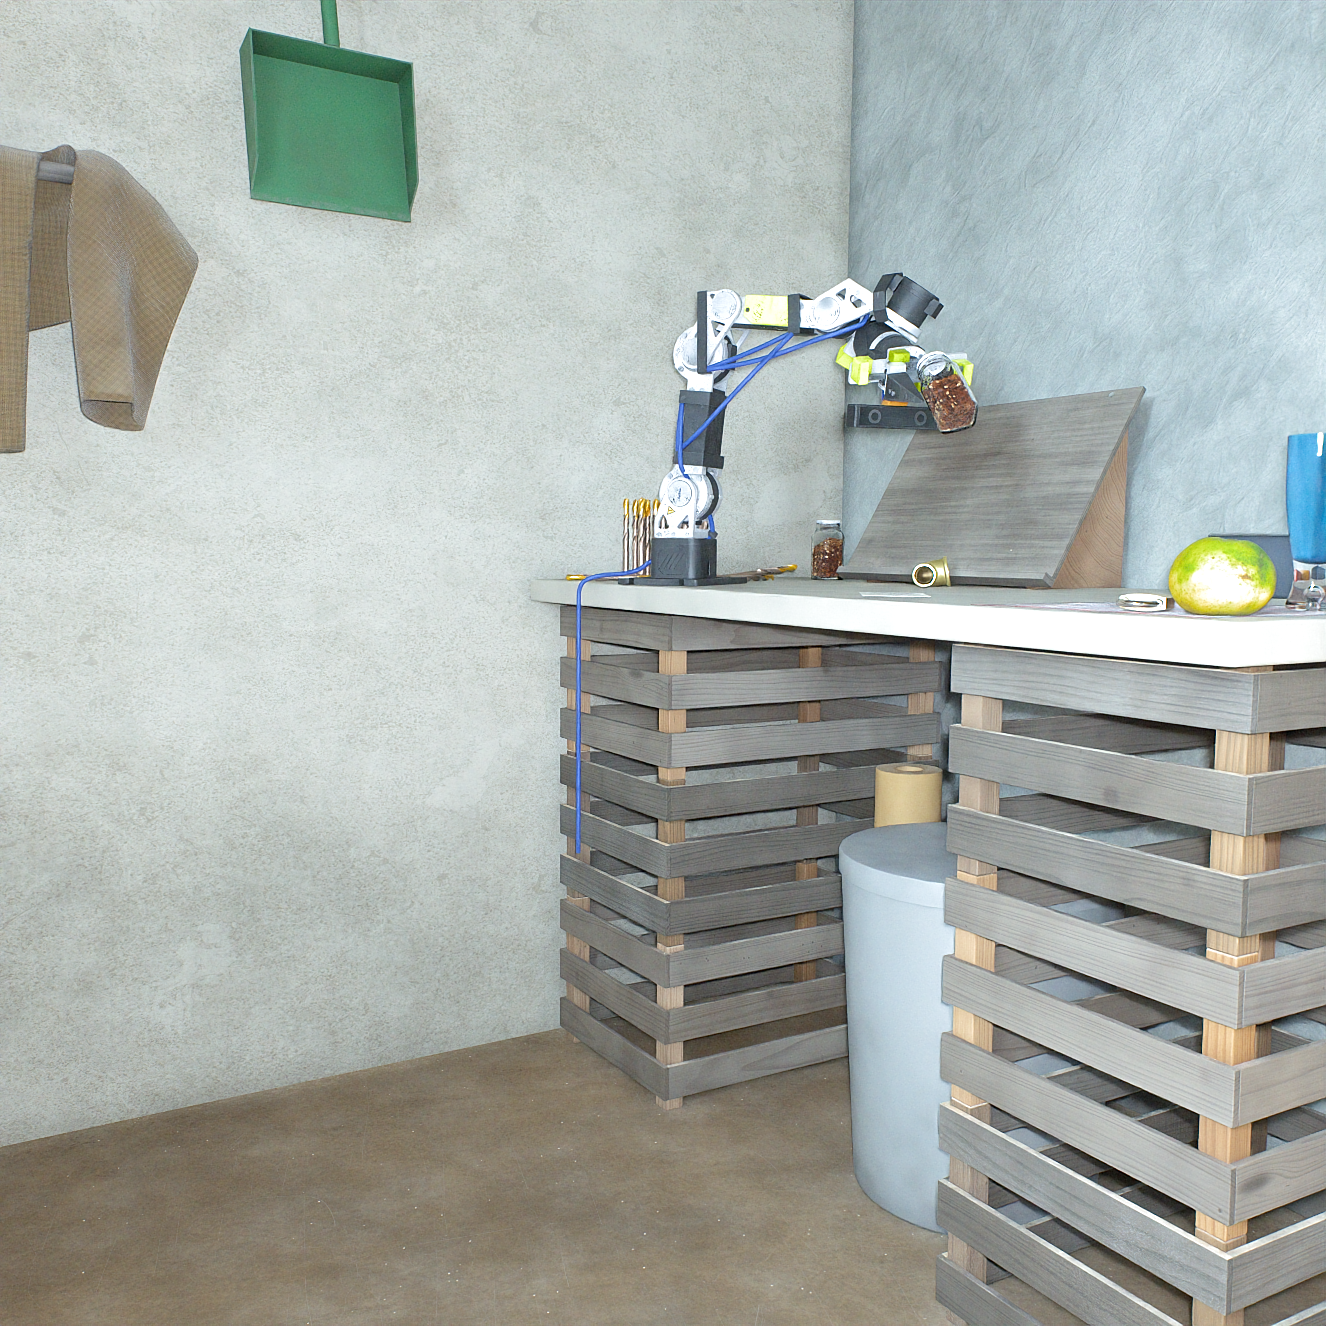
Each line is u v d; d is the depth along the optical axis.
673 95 2.206
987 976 1.328
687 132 2.226
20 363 1.625
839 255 2.413
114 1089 1.879
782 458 2.387
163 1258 1.529
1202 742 1.562
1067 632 1.158
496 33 2.036
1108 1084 1.527
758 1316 1.419
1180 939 1.572
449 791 2.104
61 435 1.769
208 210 1.841
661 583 1.817
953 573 1.878
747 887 2.374
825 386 2.423
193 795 1.898
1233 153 1.738
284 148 1.827
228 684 1.910
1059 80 1.983
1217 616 1.080
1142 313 1.869
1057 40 1.983
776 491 2.386
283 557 1.935
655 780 2.305
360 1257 1.530
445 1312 1.423
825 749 2.009
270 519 1.921
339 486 1.969
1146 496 1.875
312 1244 1.558
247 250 1.872
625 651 2.251
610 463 2.204
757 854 1.959
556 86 2.095
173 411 1.839
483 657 2.114
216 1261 1.523
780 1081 2.033
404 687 2.049
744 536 2.358
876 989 1.608
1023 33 2.040
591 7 2.115
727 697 1.906
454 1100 1.956
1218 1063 1.103
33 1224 1.606
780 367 2.367
